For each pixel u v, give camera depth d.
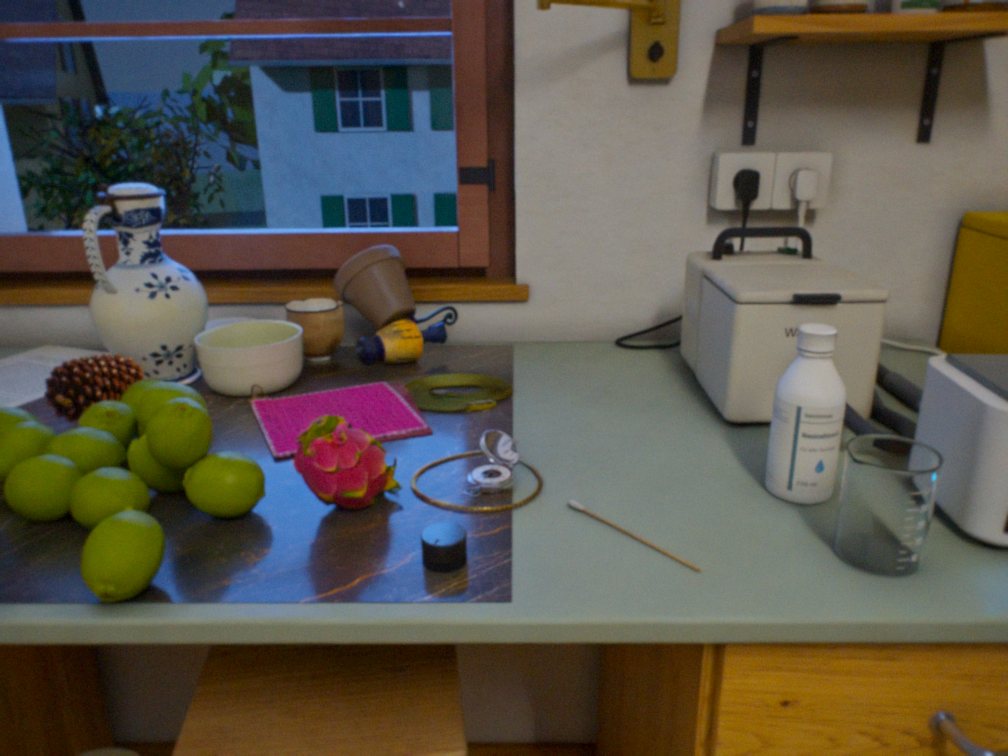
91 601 0.605
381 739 0.834
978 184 1.184
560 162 1.182
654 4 1.057
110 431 0.820
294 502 0.753
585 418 0.945
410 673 0.930
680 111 1.156
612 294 1.248
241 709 0.878
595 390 1.037
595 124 1.164
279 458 0.847
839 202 1.196
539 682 1.500
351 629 0.583
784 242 1.217
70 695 1.385
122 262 1.019
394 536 0.691
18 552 0.674
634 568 0.640
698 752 0.668
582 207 1.204
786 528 0.697
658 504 0.741
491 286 1.235
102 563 0.579
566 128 1.166
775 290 0.856
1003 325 1.086
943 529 0.692
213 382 1.015
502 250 1.288
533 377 1.089
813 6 1.026
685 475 0.798
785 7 0.981
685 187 1.192
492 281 1.265
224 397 1.027
